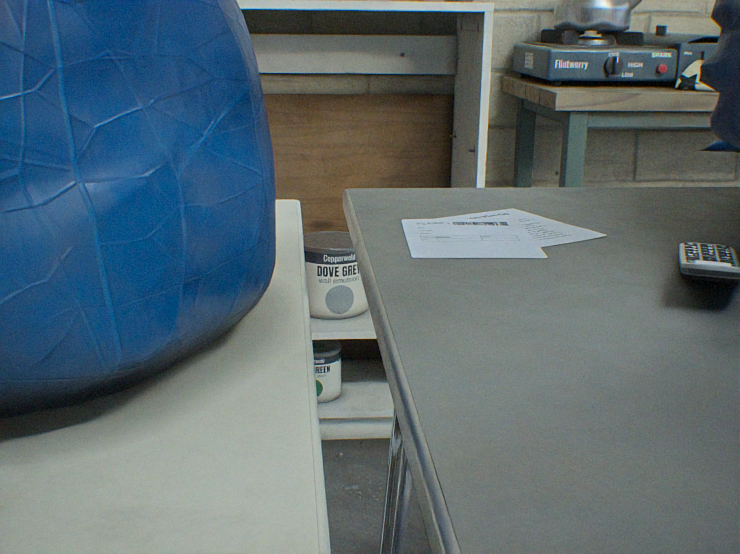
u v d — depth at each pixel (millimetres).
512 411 301
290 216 718
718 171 2010
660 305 414
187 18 364
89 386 348
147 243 343
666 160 1992
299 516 290
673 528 233
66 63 315
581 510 241
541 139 1953
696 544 226
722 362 346
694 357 351
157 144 348
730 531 232
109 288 330
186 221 359
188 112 363
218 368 410
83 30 318
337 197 1938
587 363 344
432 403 307
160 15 351
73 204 319
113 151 333
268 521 287
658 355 353
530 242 522
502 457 270
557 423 293
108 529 282
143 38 344
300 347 437
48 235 311
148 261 343
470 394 315
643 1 1883
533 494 249
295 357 425
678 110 1532
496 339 368
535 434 285
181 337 373
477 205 627
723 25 612
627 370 337
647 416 299
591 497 248
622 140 1970
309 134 1892
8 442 337
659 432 287
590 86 1648
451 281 448
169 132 354
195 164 366
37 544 273
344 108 1882
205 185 370
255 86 404
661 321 392
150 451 332
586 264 481
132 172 336
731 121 616
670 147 1984
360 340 2041
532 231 551
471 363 343
